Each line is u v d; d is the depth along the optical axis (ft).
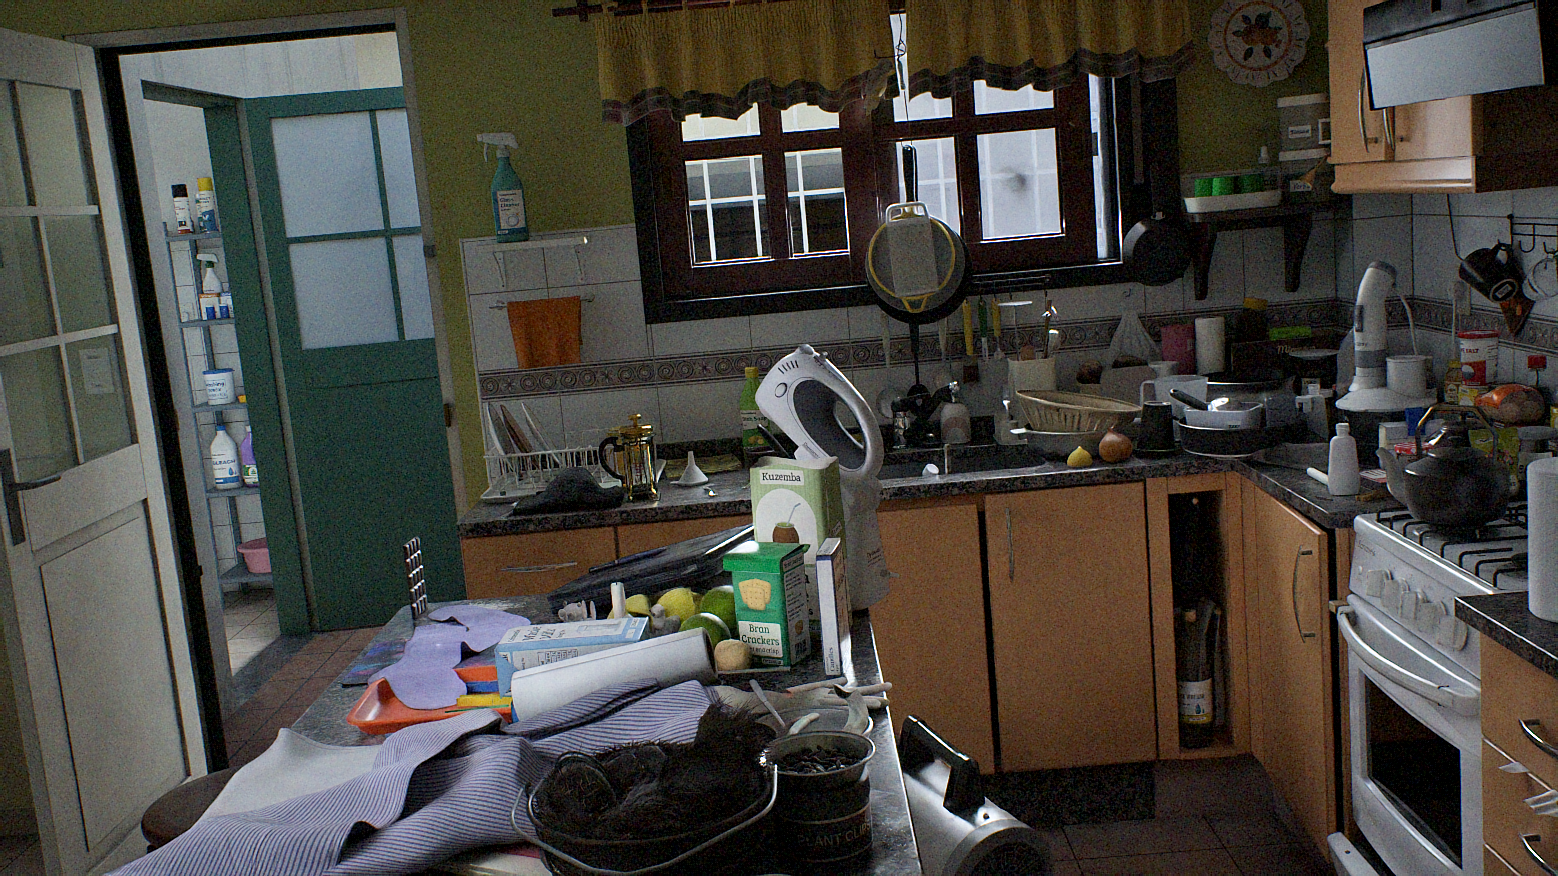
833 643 6.198
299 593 18.918
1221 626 11.275
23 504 10.425
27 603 10.368
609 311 12.436
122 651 11.761
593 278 12.392
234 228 18.171
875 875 4.435
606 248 12.351
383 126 22.645
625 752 4.549
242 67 18.007
